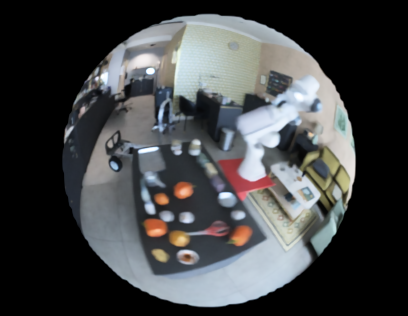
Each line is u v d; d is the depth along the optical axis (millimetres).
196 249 502
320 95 1805
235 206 715
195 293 724
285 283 644
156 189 729
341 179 1441
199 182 821
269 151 2889
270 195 1879
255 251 1192
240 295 688
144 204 637
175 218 612
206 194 758
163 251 461
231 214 672
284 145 2885
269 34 1639
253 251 1194
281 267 957
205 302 592
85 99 1736
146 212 604
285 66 2400
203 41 2344
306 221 1487
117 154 1732
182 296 652
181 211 649
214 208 691
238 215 622
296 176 1614
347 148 1369
